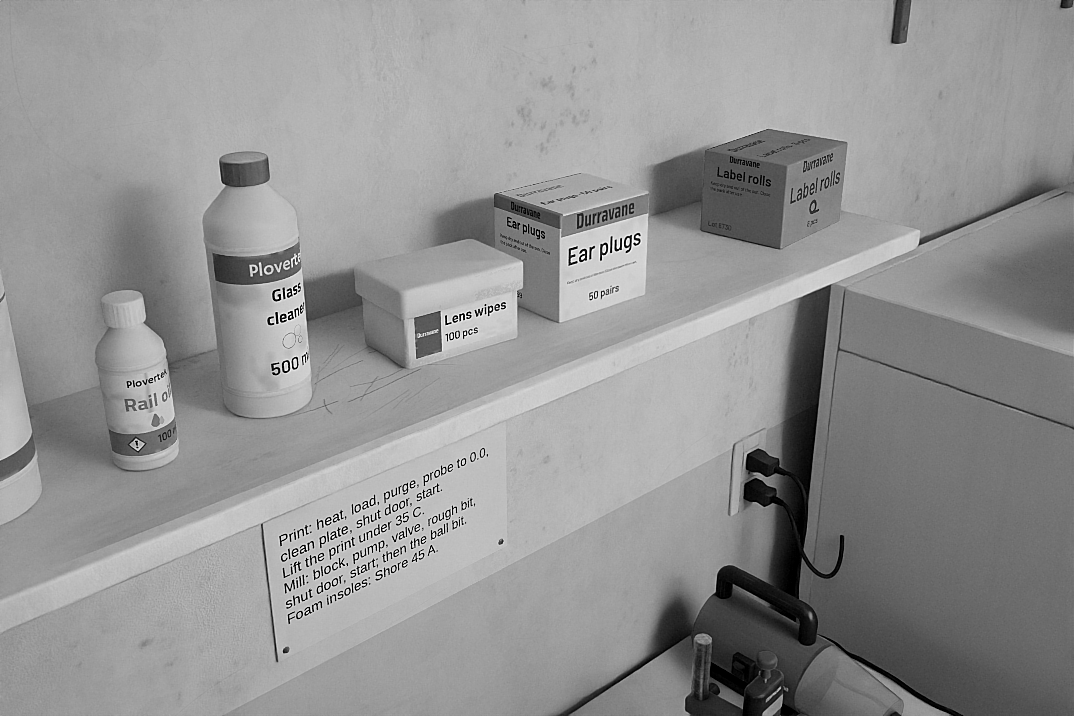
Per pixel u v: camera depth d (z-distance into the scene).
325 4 0.969
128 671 1.030
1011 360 1.378
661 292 1.109
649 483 1.492
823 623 1.711
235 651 1.107
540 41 1.143
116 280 0.914
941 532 1.516
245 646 1.113
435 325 0.950
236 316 0.837
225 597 1.080
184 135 0.918
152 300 0.941
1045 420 1.368
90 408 0.889
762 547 1.740
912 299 1.475
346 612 1.187
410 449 0.850
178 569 1.035
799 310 1.616
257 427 0.859
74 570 0.694
